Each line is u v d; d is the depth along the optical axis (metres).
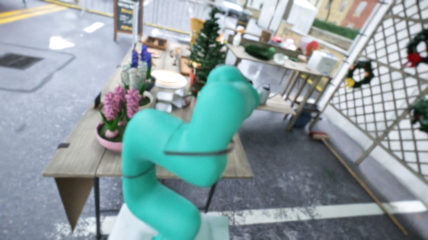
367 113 2.263
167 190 0.405
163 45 1.840
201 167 0.250
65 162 0.621
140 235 0.553
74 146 0.681
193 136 0.251
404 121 2.010
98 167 0.638
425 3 1.972
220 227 0.632
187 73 1.452
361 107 2.487
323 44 4.726
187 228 0.357
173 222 0.357
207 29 1.063
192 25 1.918
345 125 2.670
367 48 2.500
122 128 0.720
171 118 0.291
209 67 0.858
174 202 0.381
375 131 2.154
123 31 3.804
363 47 2.410
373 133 2.299
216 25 1.061
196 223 0.368
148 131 0.270
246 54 1.991
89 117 0.822
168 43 2.064
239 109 0.248
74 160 0.635
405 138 1.991
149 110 0.299
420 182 1.844
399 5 2.200
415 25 2.037
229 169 0.786
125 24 3.781
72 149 0.668
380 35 2.364
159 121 0.279
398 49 2.036
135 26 2.009
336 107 2.690
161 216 0.362
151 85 1.053
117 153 0.705
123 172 0.325
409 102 1.990
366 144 2.353
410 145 1.945
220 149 0.249
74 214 0.879
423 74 1.916
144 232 0.562
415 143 1.810
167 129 0.271
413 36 1.848
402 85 2.080
